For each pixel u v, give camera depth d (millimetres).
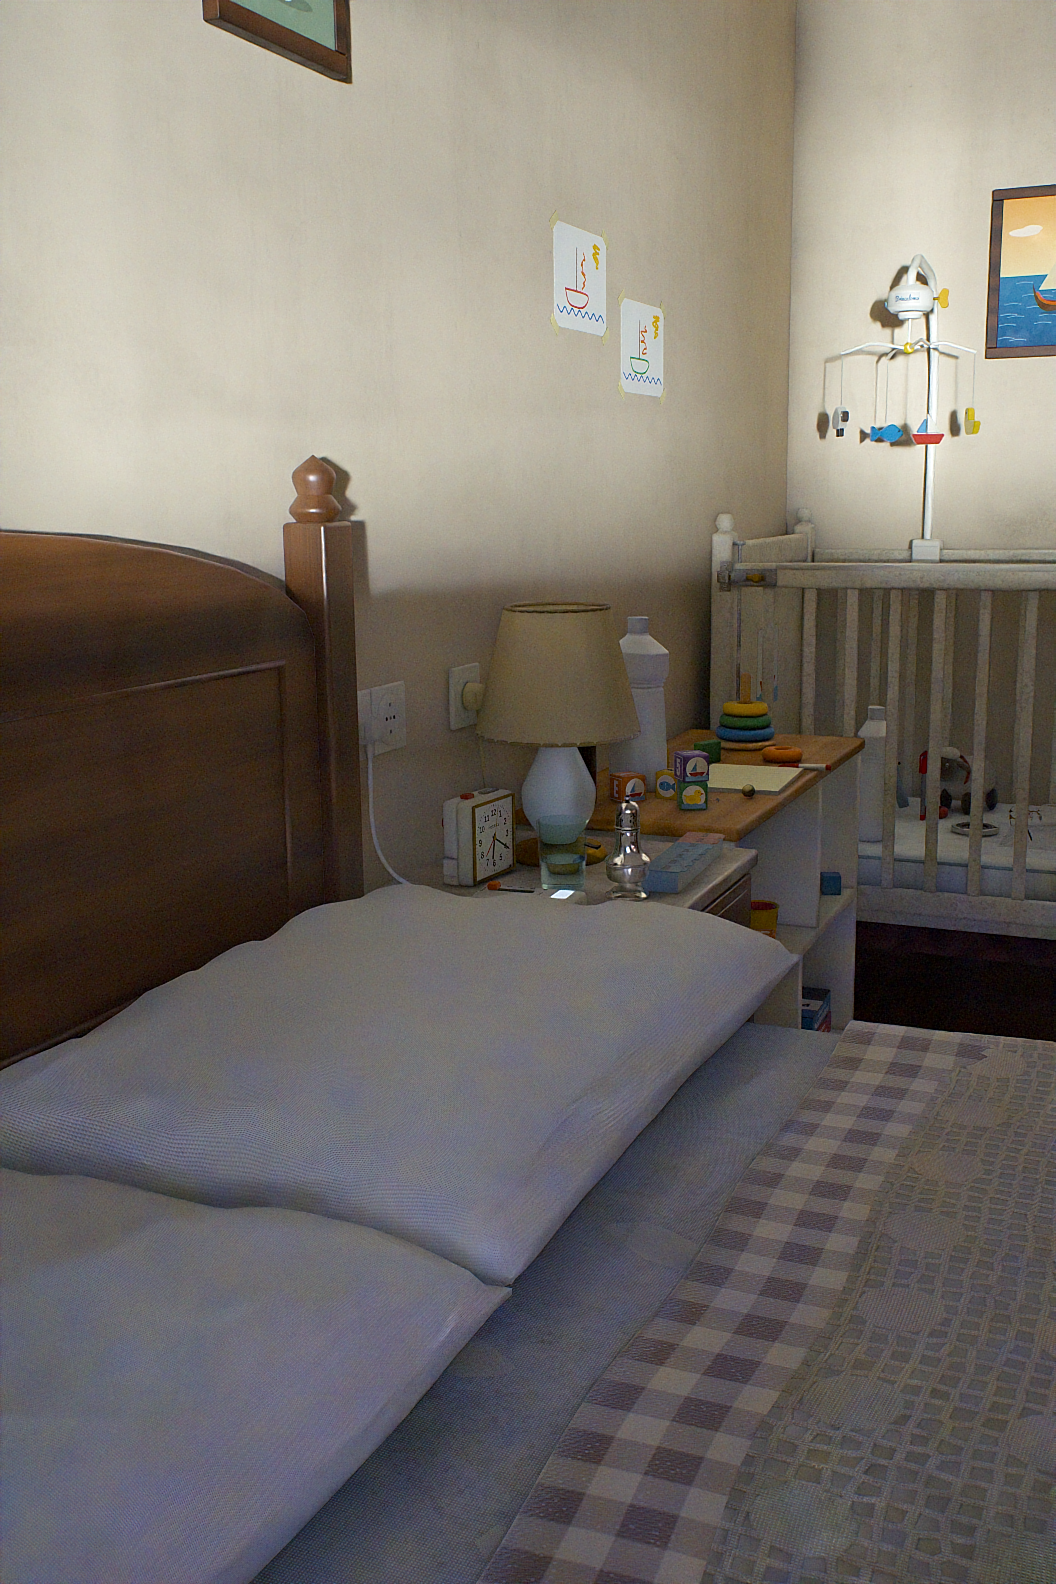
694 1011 1308
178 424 1485
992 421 3348
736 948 1439
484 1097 1057
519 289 2166
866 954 3610
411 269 1881
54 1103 1096
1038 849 2958
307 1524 786
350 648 1680
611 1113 1122
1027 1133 1230
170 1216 856
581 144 2332
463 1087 1069
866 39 3312
